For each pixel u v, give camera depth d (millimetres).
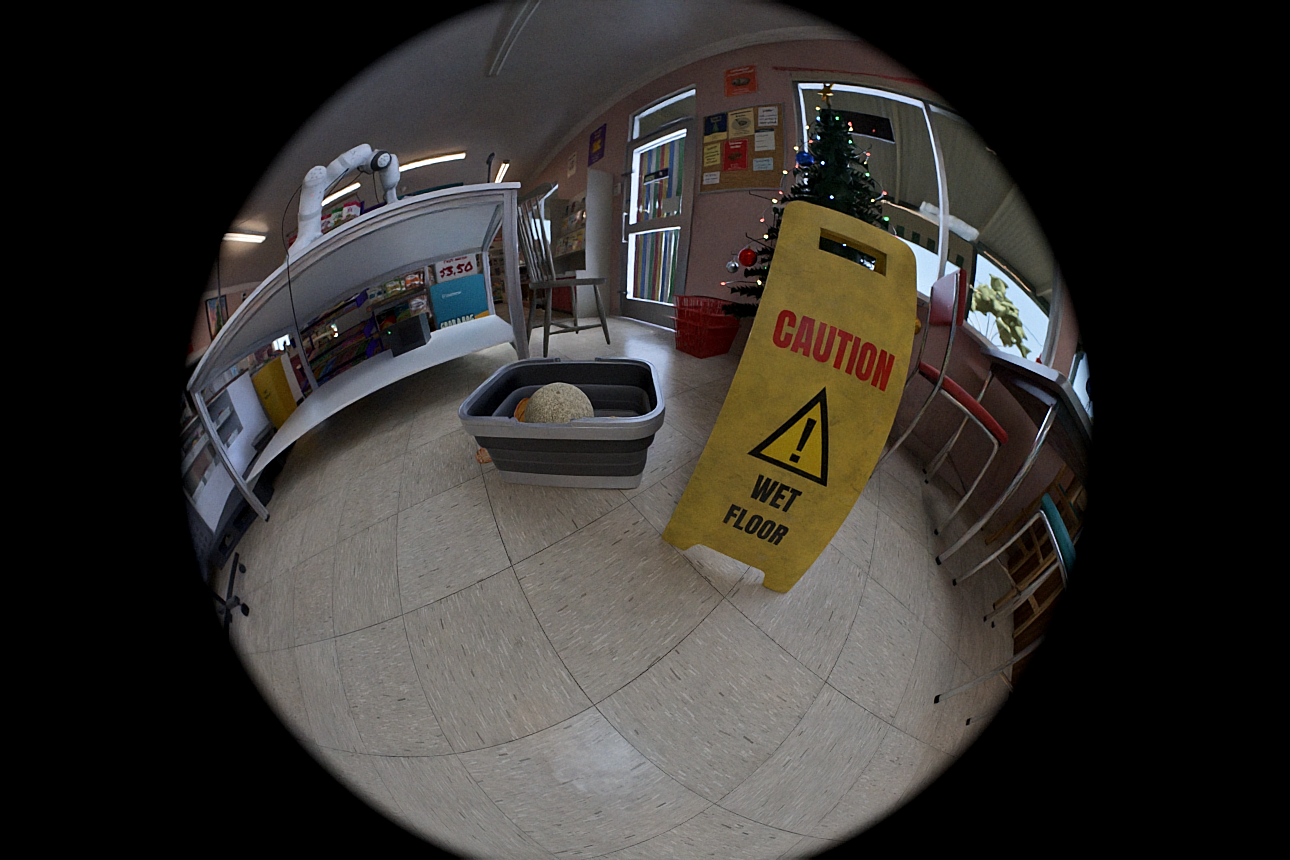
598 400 677
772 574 334
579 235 2062
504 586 333
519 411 603
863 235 127
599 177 1455
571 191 2093
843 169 213
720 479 341
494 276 4894
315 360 607
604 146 1309
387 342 1649
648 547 430
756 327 252
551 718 161
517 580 348
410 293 1115
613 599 343
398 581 266
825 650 218
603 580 370
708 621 310
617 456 455
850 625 240
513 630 272
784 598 326
